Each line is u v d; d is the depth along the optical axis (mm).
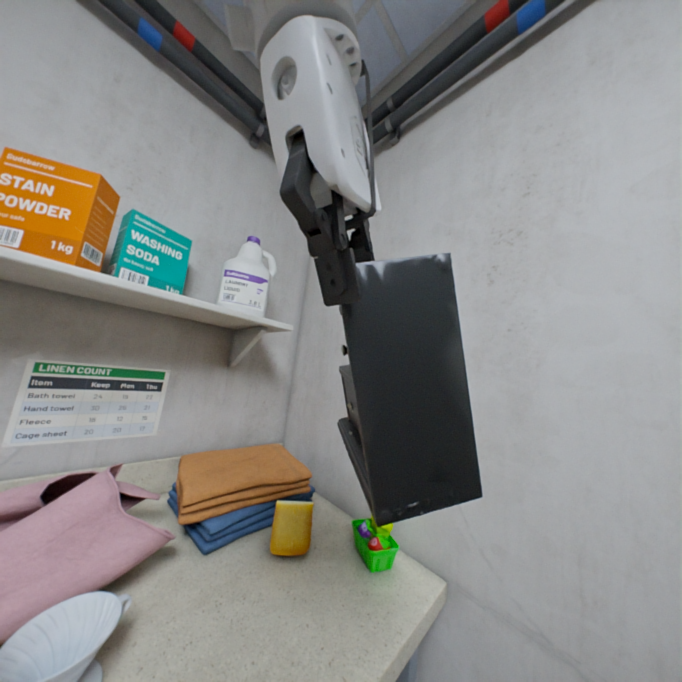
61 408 584
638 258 407
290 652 349
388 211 837
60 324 586
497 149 610
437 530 545
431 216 710
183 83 784
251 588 441
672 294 375
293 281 1079
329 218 175
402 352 205
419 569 534
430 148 759
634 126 441
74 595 332
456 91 730
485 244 587
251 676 317
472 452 217
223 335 858
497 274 556
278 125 151
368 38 855
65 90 599
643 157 425
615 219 435
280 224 1036
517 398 487
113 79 663
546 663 395
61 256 448
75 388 601
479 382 541
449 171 696
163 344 732
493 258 568
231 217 887
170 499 657
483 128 647
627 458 376
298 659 341
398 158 851
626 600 353
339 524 660
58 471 579
